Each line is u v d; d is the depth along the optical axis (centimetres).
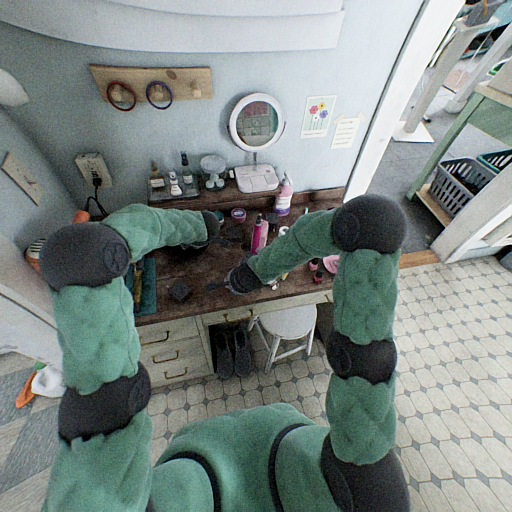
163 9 67.7
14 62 73.8
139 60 75.6
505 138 188.9
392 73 93.7
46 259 33.4
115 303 36.6
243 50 77.5
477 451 151.8
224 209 121.7
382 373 39.7
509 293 208.6
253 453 59.0
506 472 149.9
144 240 42.8
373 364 39.2
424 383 166.8
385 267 38.0
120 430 36.4
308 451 50.6
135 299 91.4
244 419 64.4
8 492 137.1
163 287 99.5
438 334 185.7
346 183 129.3
